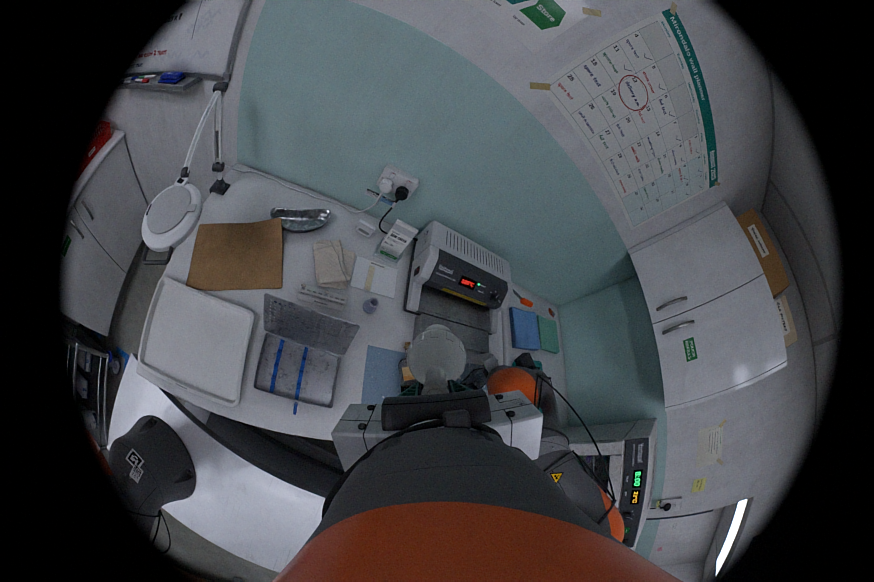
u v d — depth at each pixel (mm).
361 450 112
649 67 201
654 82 230
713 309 457
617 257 911
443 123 467
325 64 283
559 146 492
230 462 259
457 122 464
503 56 300
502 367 593
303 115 395
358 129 467
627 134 401
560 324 1396
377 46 271
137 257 413
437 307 749
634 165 482
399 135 496
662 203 575
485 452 66
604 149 468
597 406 1000
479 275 782
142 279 452
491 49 288
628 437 530
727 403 391
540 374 514
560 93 358
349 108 407
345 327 447
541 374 517
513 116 435
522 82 353
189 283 300
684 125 287
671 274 648
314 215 607
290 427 389
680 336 562
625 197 604
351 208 720
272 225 494
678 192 505
